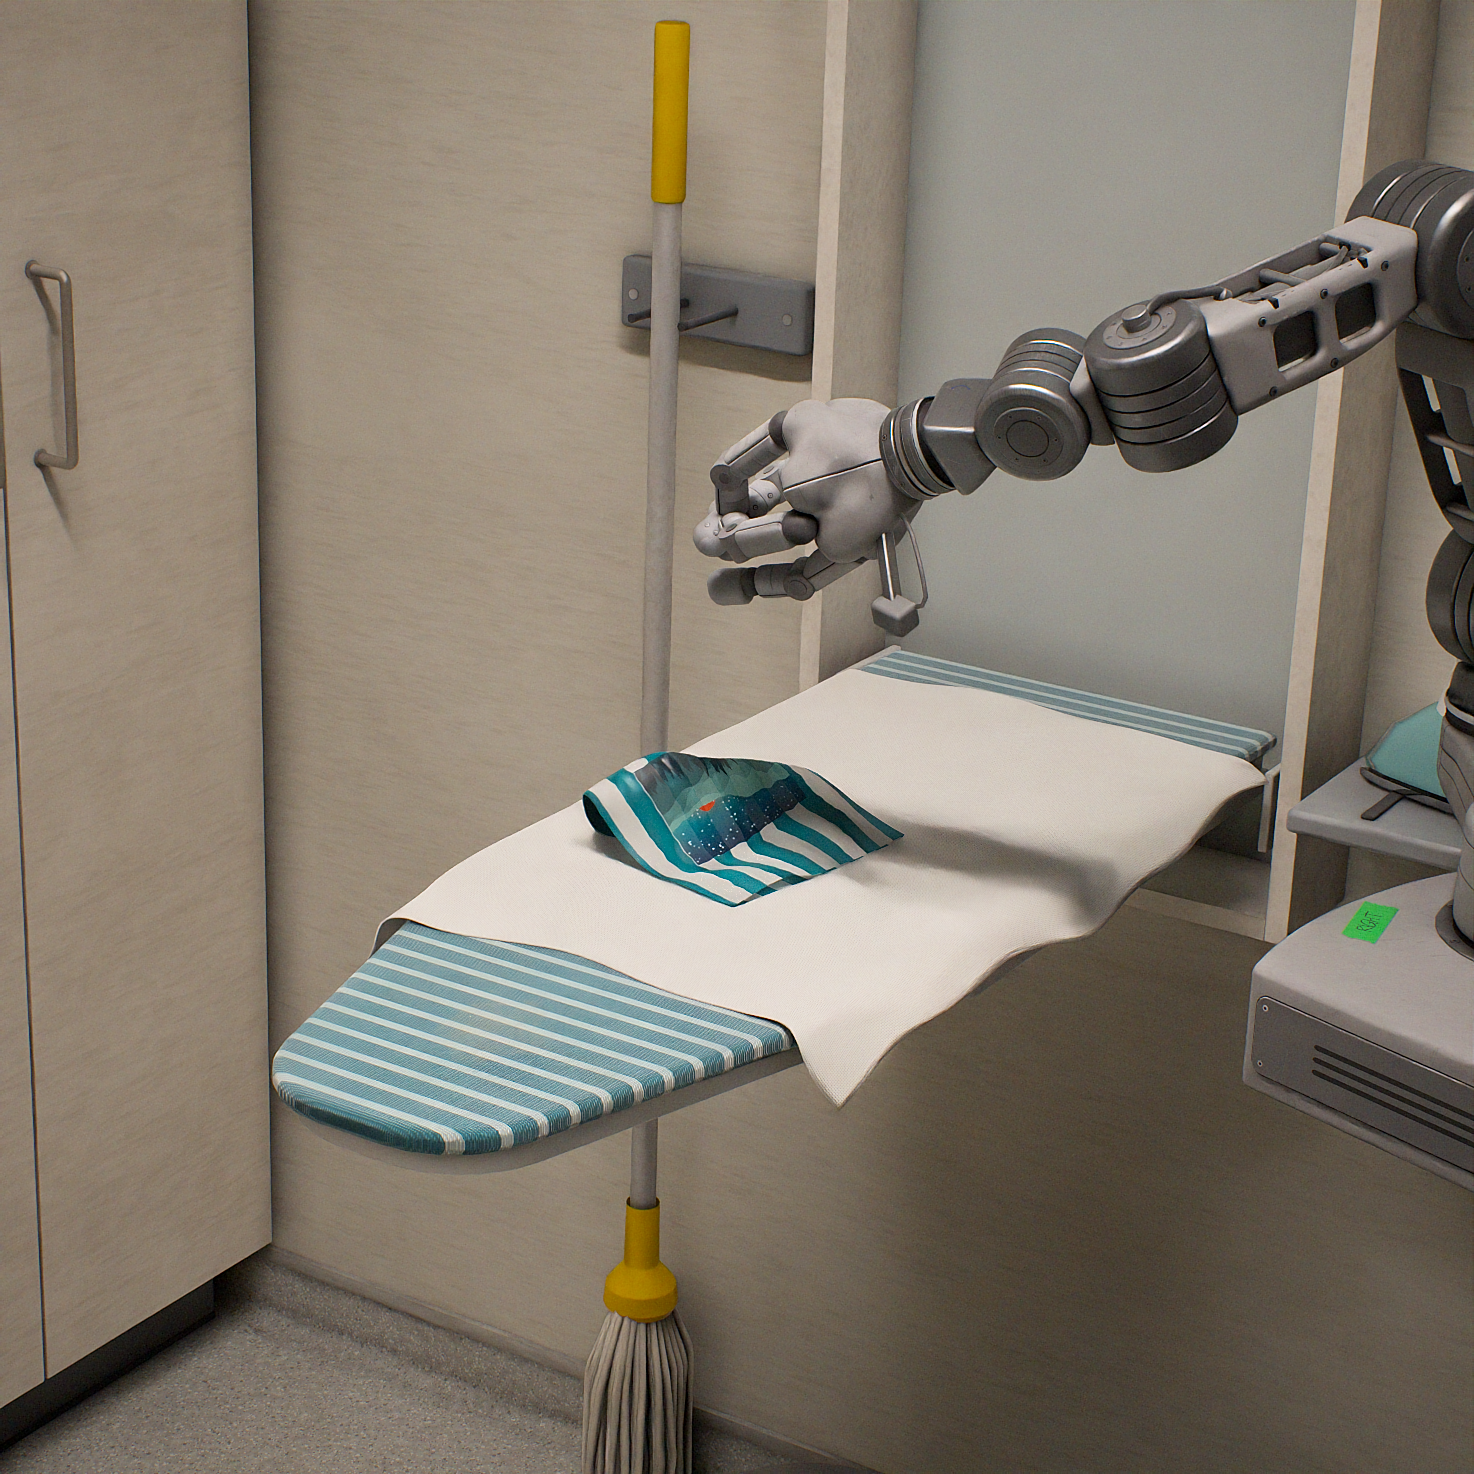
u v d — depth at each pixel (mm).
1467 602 2032
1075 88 2373
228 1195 3102
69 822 2790
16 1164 2826
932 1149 2725
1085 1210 2656
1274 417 2358
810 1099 2782
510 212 2696
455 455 2801
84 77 2616
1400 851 2193
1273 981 1882
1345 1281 2539
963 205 2450
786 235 2554
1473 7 2205
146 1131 2972
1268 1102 2532
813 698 2416
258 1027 3086
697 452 2659
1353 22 2244
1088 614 2489
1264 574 2398
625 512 2717
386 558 2877
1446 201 1864
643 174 2613
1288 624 2398
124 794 2845
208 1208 3079
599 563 2747
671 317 2524
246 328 2854
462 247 2734
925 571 2559
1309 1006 1863
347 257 2806
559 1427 3046
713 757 2284
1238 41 2294
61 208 2625
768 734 2337
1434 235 1859
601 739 2799
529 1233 3009
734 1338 2906
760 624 2672
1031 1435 2751
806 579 2016
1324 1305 2555
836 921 2014
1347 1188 2514
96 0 2610
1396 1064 1819
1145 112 2348
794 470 1926
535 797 2858
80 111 2620
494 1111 1750
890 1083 2730
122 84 2656
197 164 2754
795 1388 2882
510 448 2765
